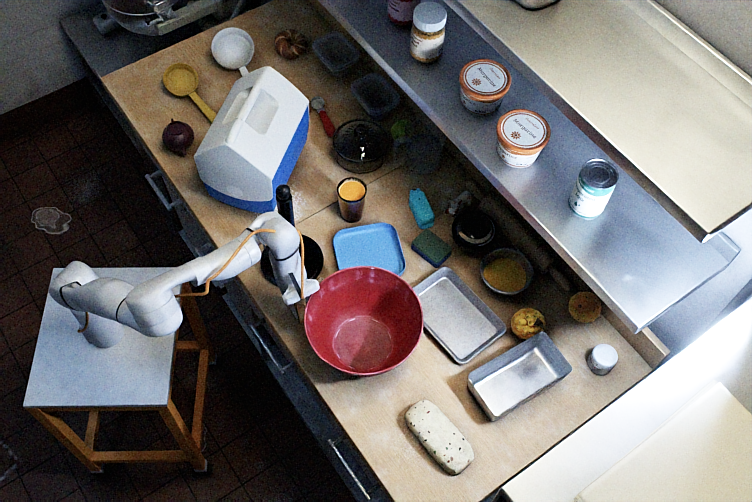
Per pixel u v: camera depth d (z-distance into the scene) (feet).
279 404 9.235
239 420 9.123
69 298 5.978
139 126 7.597
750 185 4.125
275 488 8.727
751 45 4.268
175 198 8.971
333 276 6.239
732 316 4.326
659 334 6.359
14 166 10.950
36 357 6.960
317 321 6.285
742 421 3.987
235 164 6.417
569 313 6.644
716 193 4.093
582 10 4.791
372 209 7.153
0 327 9.669
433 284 6.755
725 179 4.142
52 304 7.236
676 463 3.867
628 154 4.215
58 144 11.169
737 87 4.420
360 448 6.000
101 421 9.079
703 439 3.934
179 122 7.278
